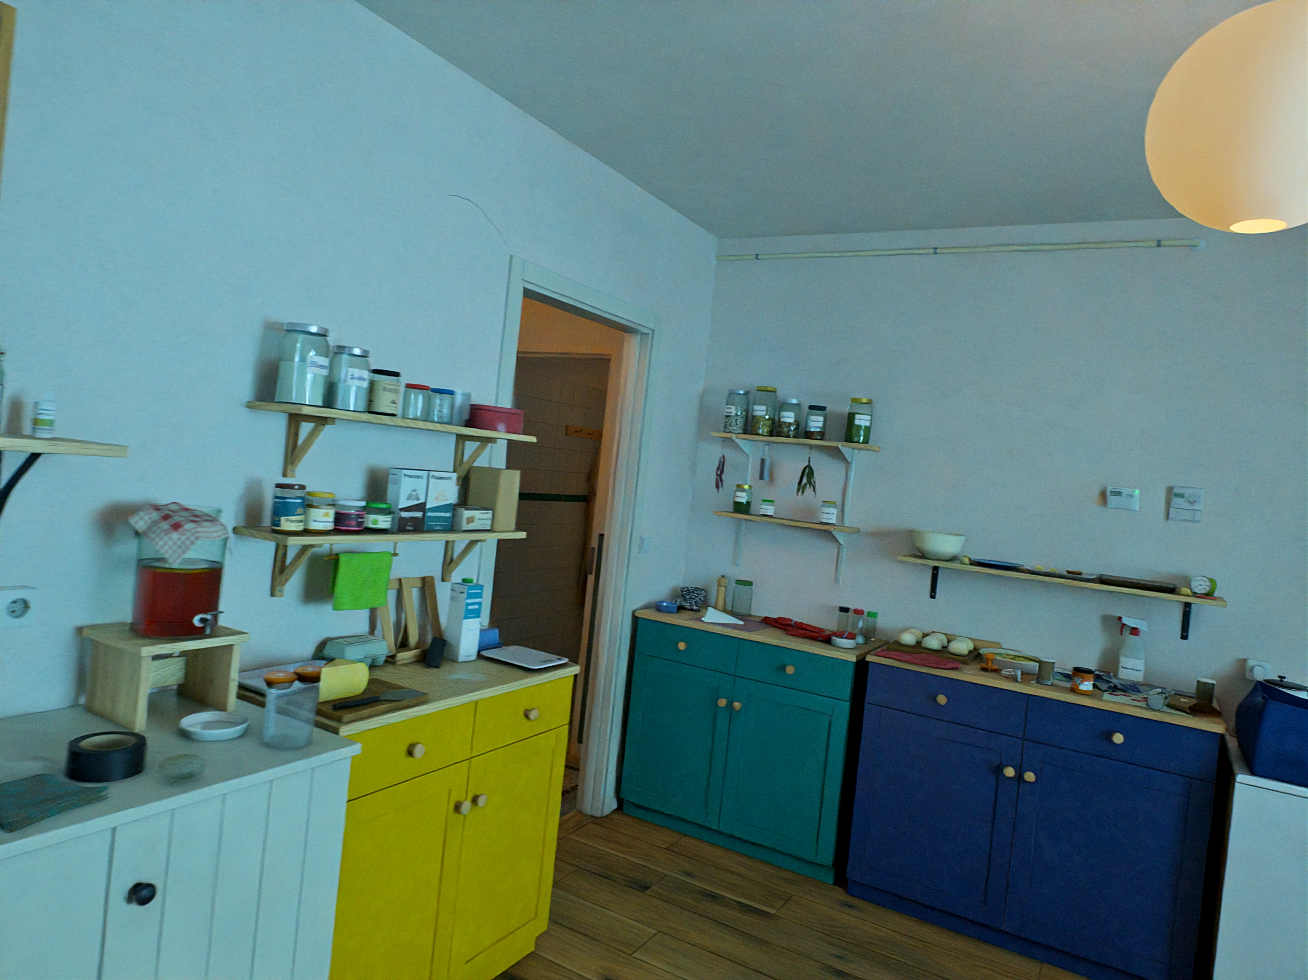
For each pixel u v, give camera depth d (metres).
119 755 1.436
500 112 2.706
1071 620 3.263
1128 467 3.191
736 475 3.977
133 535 1.851
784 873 3.298
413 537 2.278
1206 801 2.614
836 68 2.291
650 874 3.176
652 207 3.536
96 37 1.696
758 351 3.949
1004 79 2.255
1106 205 3.094
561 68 2.462
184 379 1.915
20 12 1.583
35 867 1.241
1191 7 1.854
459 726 2.163
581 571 6.028
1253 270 3.027
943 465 3.520
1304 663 2.908
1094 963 2.778
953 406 3.511
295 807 1.624
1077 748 2.793
